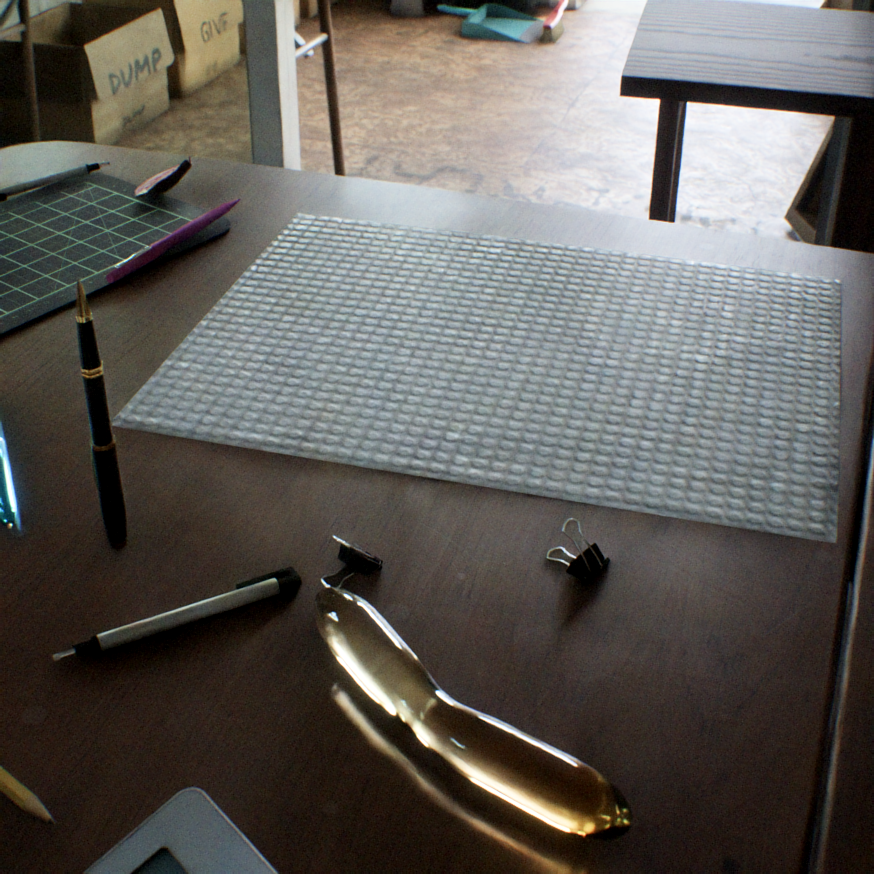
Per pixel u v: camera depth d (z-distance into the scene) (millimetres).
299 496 685
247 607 611
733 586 623
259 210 999
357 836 498
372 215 990
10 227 969
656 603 613
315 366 799
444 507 677
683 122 1415
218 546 650
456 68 3763
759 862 486
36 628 597
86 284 887
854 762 528
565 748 536
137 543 651
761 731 543
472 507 677
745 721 548
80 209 996
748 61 1193
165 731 544
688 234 963
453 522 666
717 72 1163
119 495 631
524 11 4199
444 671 575
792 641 590
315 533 659
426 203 1010
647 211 2893
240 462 712
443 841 496
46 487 692
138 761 529
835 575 630
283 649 587
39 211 993
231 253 934
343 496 685
